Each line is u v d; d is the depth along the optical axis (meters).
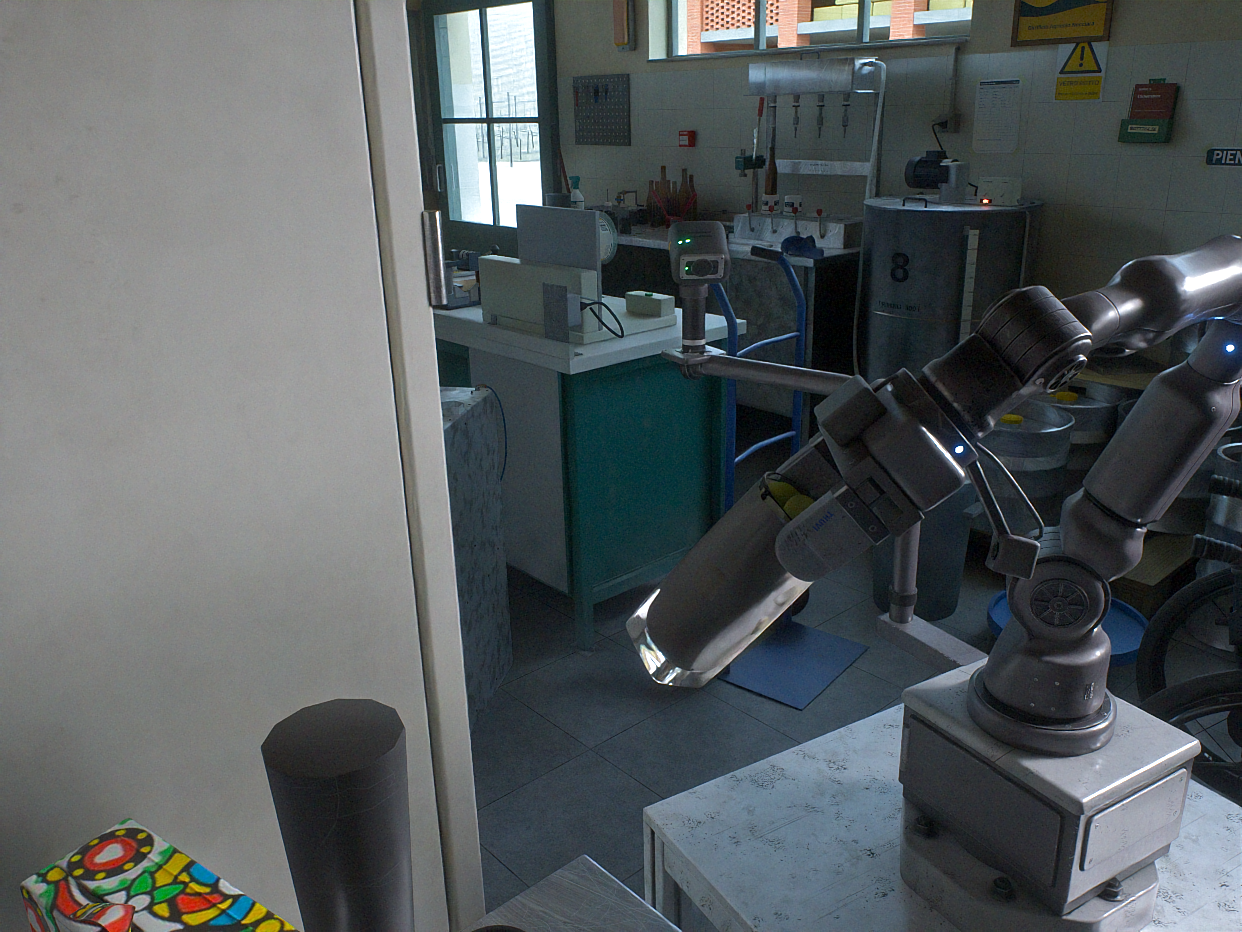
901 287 4.028
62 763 0.667
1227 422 0.797
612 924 0.761
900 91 4.609
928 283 3.958
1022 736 0.898
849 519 0.586
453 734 0.891
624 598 3.324
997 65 4.248
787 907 0.967
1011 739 0.906
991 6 4.207
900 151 4.682
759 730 2.609
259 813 0.776
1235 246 0.668
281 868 0.802
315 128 0.681
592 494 2.925
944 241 3.885
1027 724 0.898
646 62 5.742
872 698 2.737
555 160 6.508
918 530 1.094
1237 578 1.767
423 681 0.870
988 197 3.957
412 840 0.886
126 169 0.609
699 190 5.675
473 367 3.058
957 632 3.063
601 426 2.885
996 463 0.612
